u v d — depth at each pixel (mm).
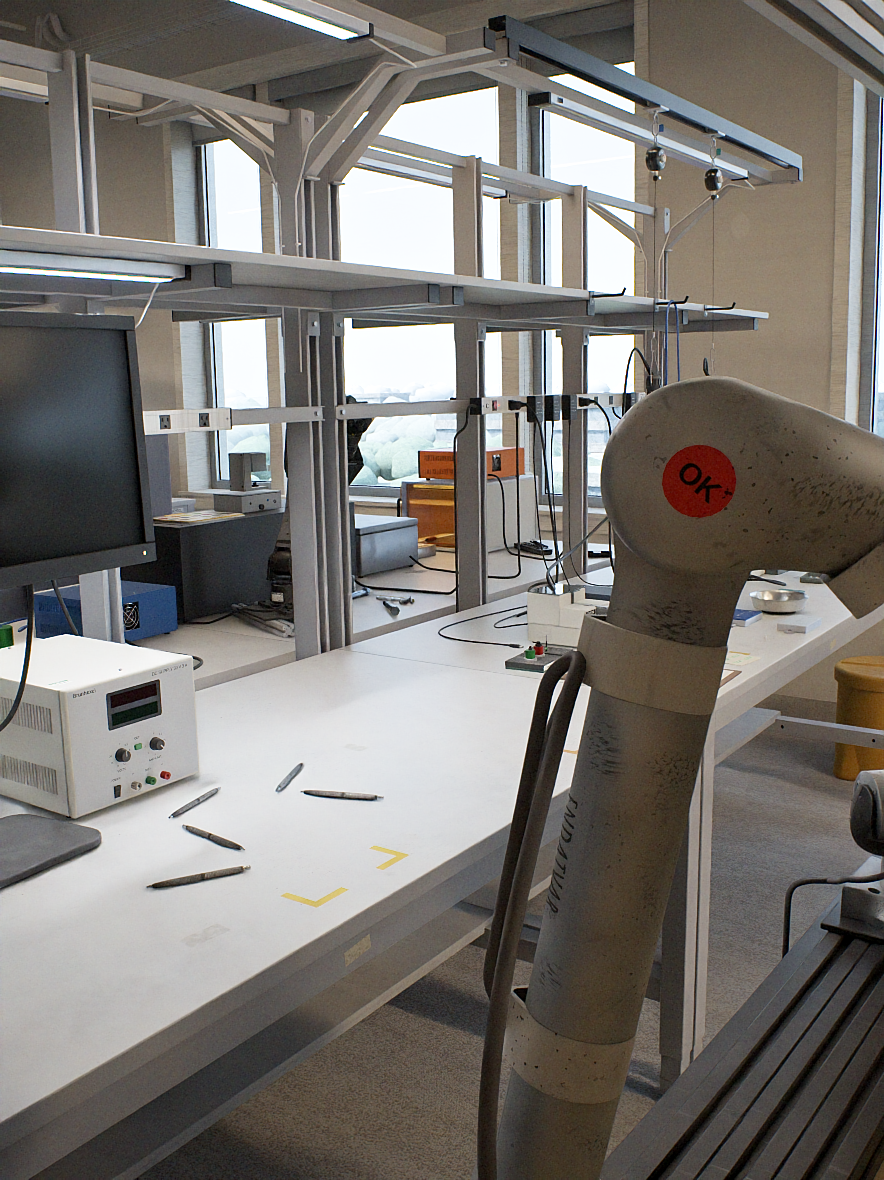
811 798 3925
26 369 1414
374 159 3339
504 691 2255
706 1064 895
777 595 3035
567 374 3521
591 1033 431
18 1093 975
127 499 1561
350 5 1937
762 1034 857
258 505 3245
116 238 1618
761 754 4402
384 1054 2464
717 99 4619
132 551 1566
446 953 2339
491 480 4141
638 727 407
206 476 6847
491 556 4017
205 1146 2162
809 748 4459
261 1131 2206
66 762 1585
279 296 2292
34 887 1393
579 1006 429
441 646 2653
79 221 1977
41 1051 1040
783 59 4442
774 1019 877
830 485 363
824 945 991
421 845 1507
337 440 2591
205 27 6056
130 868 1447
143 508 1581
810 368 4580
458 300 2364
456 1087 2341
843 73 4308
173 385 6698
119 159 6675
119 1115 1050
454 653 2582
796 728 3885
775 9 738
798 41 4398
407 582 3522
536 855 383
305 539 2568
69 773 1586
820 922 1127
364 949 1340
